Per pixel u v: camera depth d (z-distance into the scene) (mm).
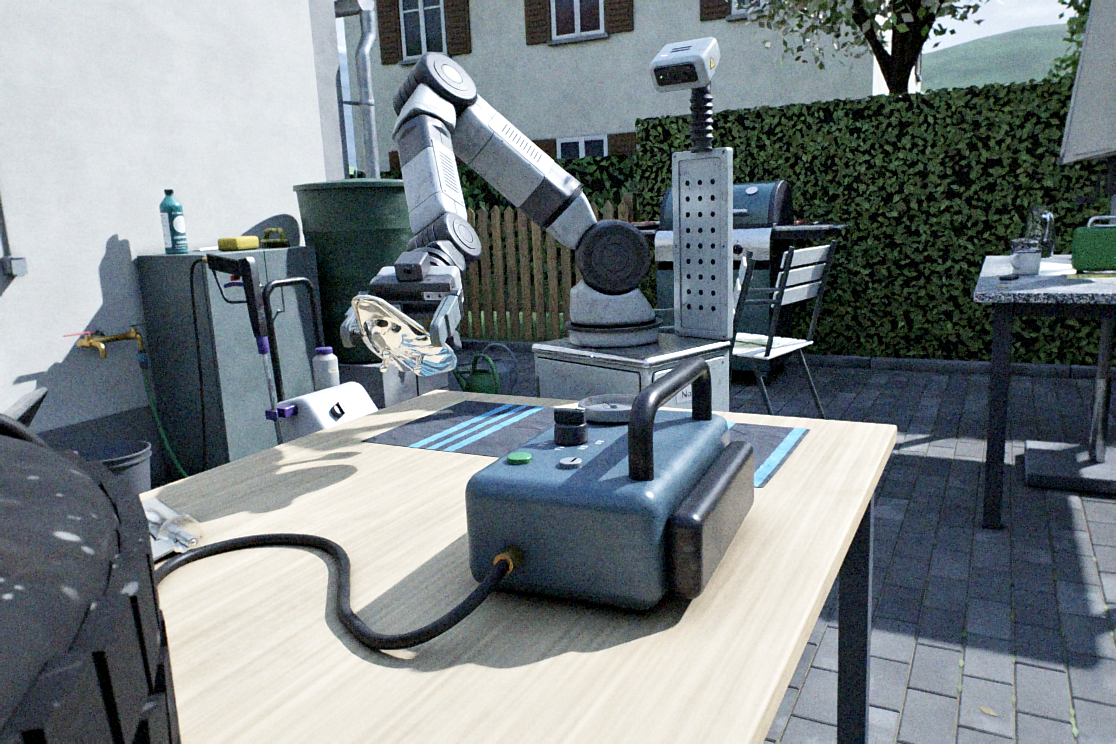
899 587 2260
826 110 5047
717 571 649
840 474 863
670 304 4836
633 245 1303
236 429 3322
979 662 1890
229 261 2517
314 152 4143
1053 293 2369
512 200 1315
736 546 695
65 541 267
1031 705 1730
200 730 477
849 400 4327
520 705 486
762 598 603
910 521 2706
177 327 3291
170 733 287
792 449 952
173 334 3309
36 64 2961
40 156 2987
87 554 267
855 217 5084
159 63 3377
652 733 455
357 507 826
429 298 952
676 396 1265
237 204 3746
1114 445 3411
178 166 3474
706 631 560
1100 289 2396
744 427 1052
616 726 463
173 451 3445
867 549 1021
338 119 4279
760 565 657
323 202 3648
